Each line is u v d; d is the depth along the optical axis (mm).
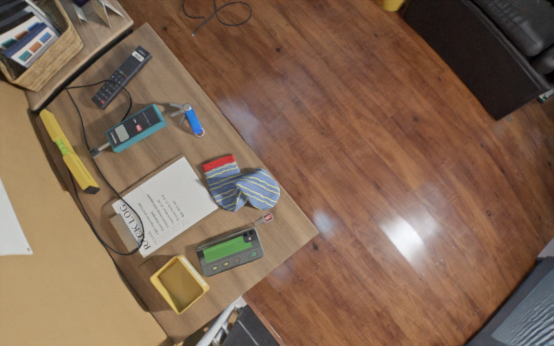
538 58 1150
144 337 696
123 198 836
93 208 839
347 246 1638
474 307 1569
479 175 1670
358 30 1807
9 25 717
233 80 1783
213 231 822
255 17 1837
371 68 1771
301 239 813
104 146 841
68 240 692
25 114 838
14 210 546
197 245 818
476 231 1628
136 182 846
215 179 833
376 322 1580
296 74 1778
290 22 1825
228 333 908
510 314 1364
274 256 809
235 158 848
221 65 1798
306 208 1671
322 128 1730
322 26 1816
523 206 1635
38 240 576
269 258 809
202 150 853
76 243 717
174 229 820
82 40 917
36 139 836
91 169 855
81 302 581
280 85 1771
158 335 756
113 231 829
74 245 703
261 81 1778
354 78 1765
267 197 822
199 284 756
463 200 1654
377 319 1582
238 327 922
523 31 1135
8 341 367
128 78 874
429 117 1722
